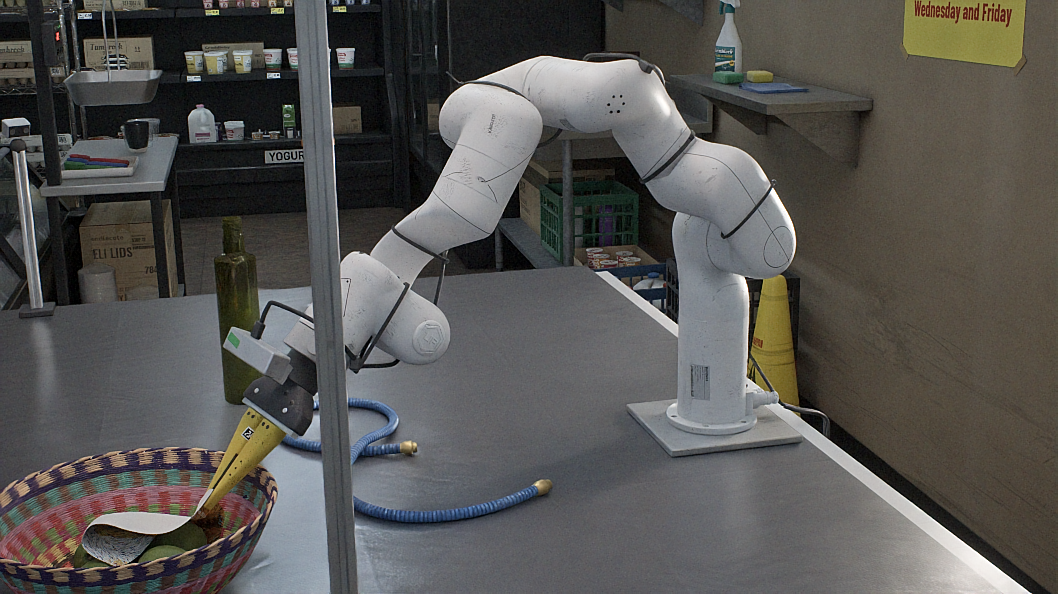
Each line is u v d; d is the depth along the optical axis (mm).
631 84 1541
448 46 6283
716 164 1600
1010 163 3062
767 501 1589
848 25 3827
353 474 1690
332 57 8525
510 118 1496
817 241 4144
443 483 1658
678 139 1635
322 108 910
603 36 6419
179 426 1870
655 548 1472
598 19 6344
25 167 2384
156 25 8245
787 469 1684
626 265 5154
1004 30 3045
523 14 6261
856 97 3760
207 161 7760
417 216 1518
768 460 1714
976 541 3323
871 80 3711
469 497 1615
